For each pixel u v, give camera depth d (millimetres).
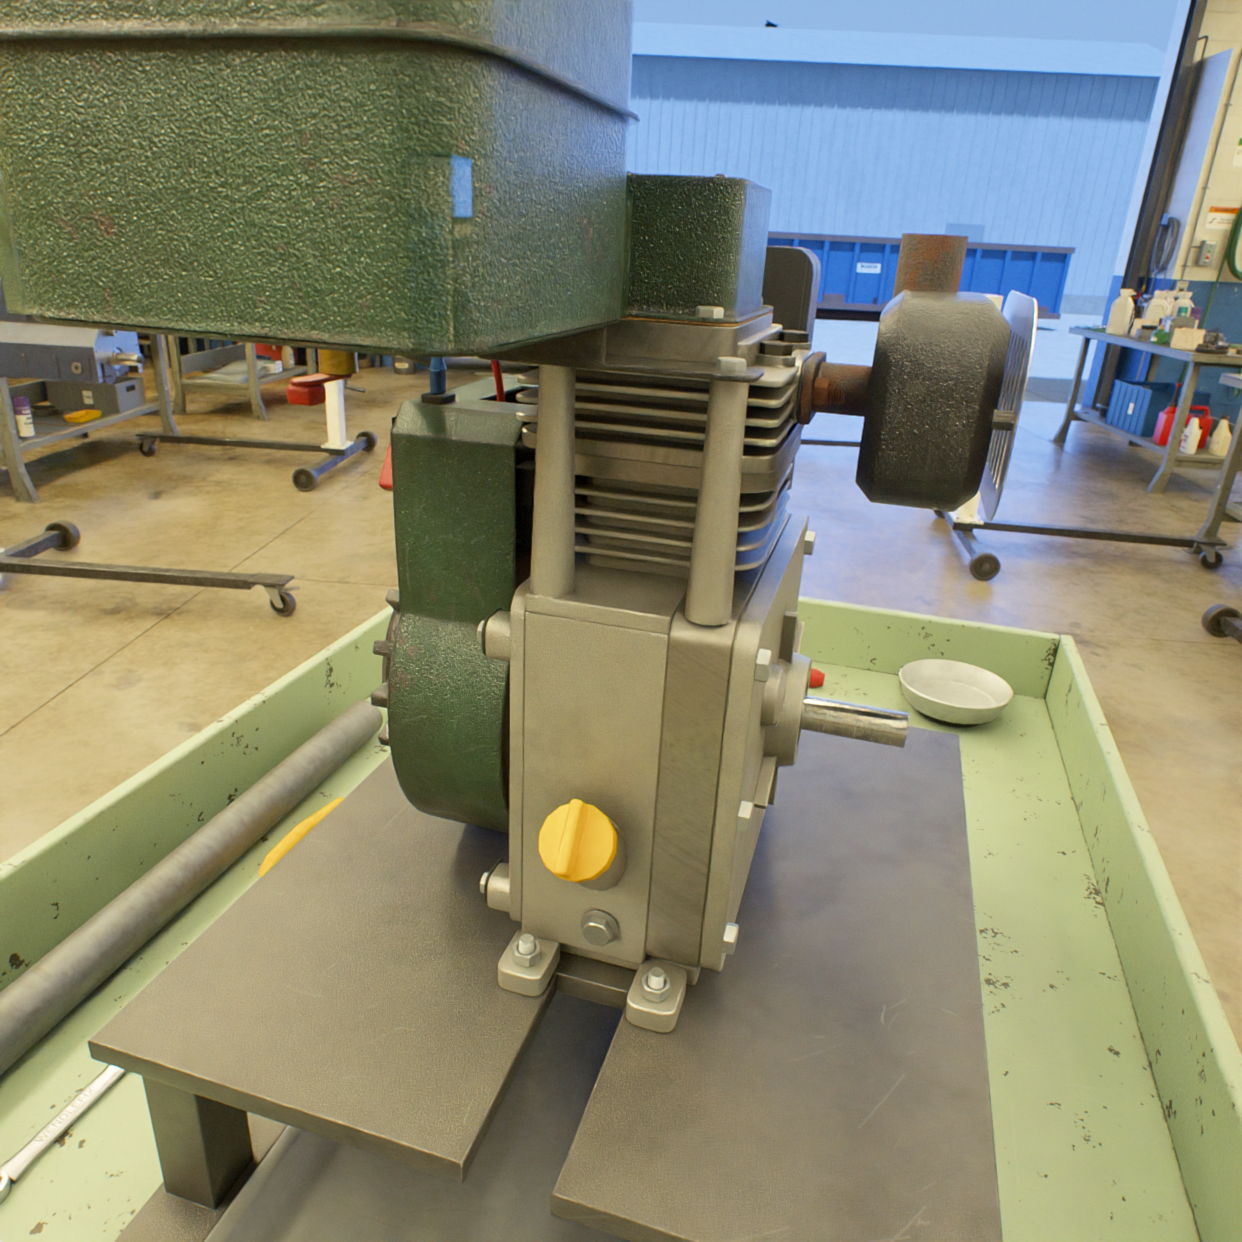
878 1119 392
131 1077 522
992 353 365
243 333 242
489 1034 424
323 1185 465
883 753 679
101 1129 492
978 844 769
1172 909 587
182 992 438
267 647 2990
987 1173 371
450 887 517
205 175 230
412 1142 372
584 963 468
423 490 434
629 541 427
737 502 364
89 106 232
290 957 462
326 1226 446
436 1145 371
